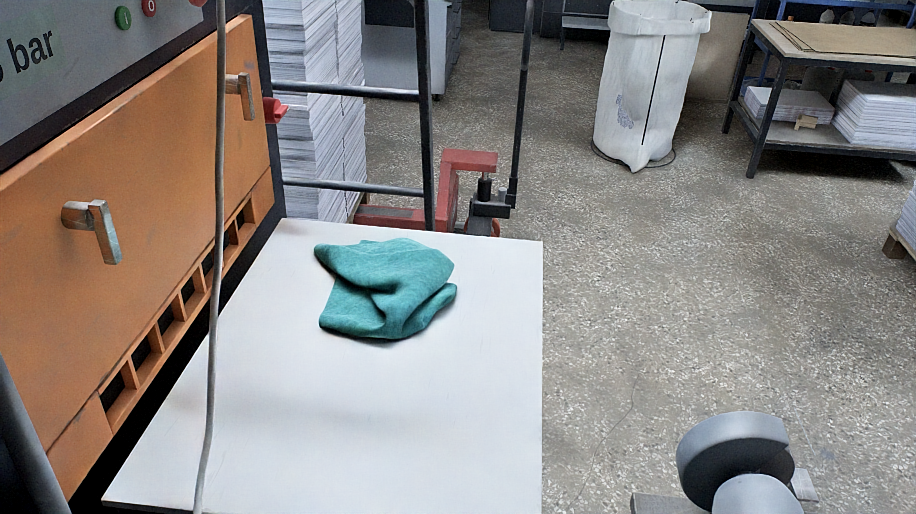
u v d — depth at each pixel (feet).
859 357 9.163
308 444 2.273
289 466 2.195
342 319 2.765
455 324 2.831
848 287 10.539
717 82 16.858
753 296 10.233
